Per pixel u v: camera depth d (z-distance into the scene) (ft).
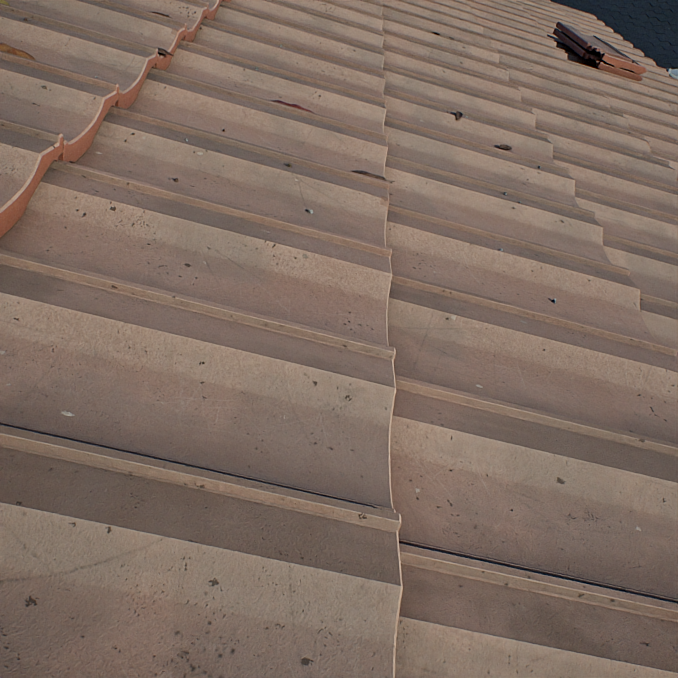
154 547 1.357
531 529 1.878
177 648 1.263
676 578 1.874
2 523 1.320
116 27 3.774
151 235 2.342
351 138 3.498
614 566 1.846
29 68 2.880
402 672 1.436
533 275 3.107
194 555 1.366
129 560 1.340
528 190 4.072
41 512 1.337
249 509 1.491
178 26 3.979
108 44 3.360
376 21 6.137
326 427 1.838
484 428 2.079
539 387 2.444
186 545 1.367
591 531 1.936
